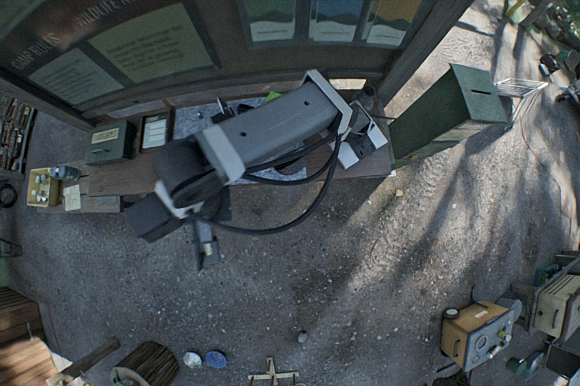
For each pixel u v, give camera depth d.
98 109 0.637
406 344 1.352
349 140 0.392
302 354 1.374
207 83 0.636
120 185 0.683
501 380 1.120
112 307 1.437
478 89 0.557
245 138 0.224
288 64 0.610
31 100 0.409
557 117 1.721
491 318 1.019
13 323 0.919
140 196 1.618
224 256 1.530
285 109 0.245
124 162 0.698
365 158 0.684
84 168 1.191
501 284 1.390
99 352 1.087
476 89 0.557
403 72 0.589
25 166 1.716
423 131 0.843
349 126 0.332
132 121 0.727
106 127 0.662
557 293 0.801
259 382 1.322
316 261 1.511
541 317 0.859
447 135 0.733
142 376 0.953
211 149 0.209
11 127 1.549
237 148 0.217
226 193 0.387
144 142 0.697
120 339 1.374
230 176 0.208
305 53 0.561
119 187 0.681
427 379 1.257
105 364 1.303
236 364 1.361
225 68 0.598
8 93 0.322
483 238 1.489
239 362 1.363
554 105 1.760
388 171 0.675
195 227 0.238
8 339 0.760
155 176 0.686
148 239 0.250
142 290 1.470
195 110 0.724
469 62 1.832
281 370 1.345
